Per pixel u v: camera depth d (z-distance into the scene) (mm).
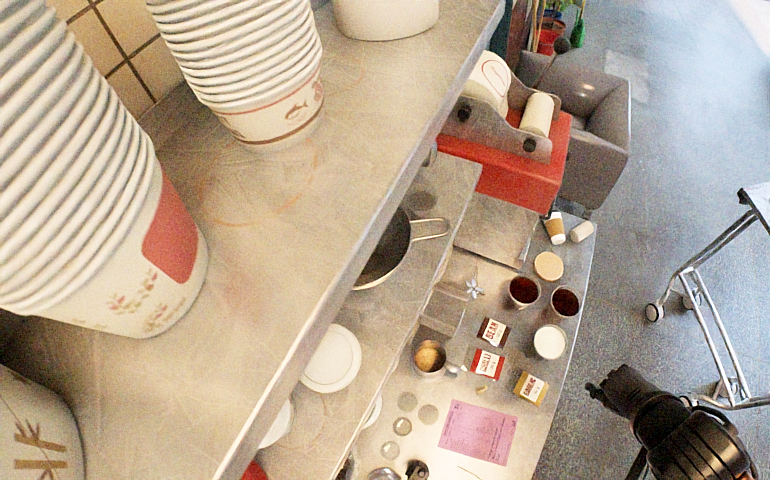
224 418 143
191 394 152
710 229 1723
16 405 108
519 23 2270
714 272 1568
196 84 184
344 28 320
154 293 148
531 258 1022
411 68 278
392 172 214
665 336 1453
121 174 116
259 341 164
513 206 787
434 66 276
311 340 173
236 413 144
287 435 408
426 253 534
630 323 1538
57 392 157
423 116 240
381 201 203
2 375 113
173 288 160
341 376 444
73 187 96
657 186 1975
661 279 1628
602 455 1222
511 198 765
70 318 120
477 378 852
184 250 166
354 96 265
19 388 119
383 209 206
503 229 879
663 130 2251
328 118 253
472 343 909
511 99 778
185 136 273
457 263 1053
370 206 202
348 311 499
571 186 1606
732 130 2152
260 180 227
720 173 1940
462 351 901
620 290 1649
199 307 180
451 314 914
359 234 192
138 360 166
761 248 1563
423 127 233
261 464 387
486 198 816
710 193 1866
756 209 831
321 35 339
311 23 191
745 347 1289
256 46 166
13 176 75
